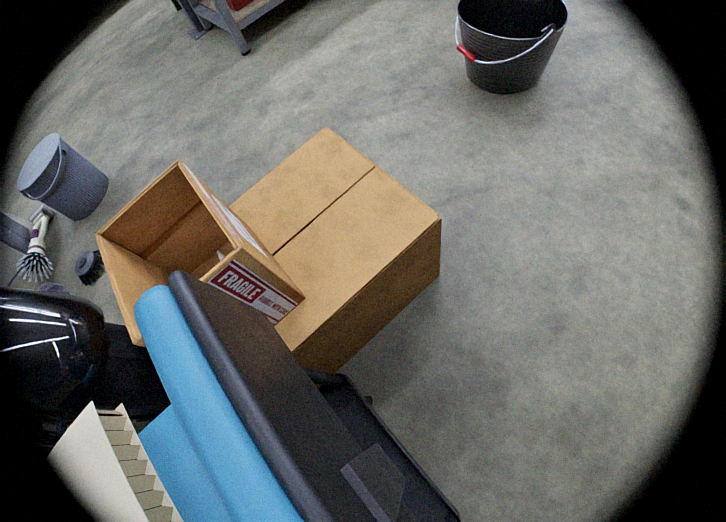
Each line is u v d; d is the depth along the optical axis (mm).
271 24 1507
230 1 1293
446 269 823
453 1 1273
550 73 1004
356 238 571
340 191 620
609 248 748
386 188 599
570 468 595
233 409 156
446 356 741
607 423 609
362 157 641
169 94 1463
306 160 671
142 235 486
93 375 371
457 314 773
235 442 143
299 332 526
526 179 872
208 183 1141
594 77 961
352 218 589
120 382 426
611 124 880
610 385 636
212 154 1199
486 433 660
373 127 1069
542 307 735
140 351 460
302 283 560
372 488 173
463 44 957
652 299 679
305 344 533
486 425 667
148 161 1285
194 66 1515
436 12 1262
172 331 173
